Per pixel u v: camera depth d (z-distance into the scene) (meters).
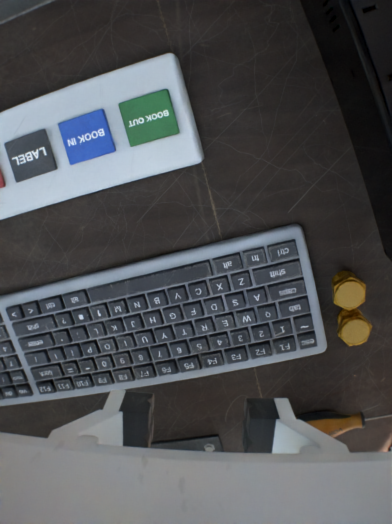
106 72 0.403
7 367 0.499
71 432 0.117
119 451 0.098
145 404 0.139
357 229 0.421
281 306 0.432
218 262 0.429
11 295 0.480
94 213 0.449
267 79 0.388
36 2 1.207
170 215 0.440
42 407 0.541
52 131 0.397
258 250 0.420
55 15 0.390
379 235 0.420
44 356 0.486
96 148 0.391
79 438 0.114
